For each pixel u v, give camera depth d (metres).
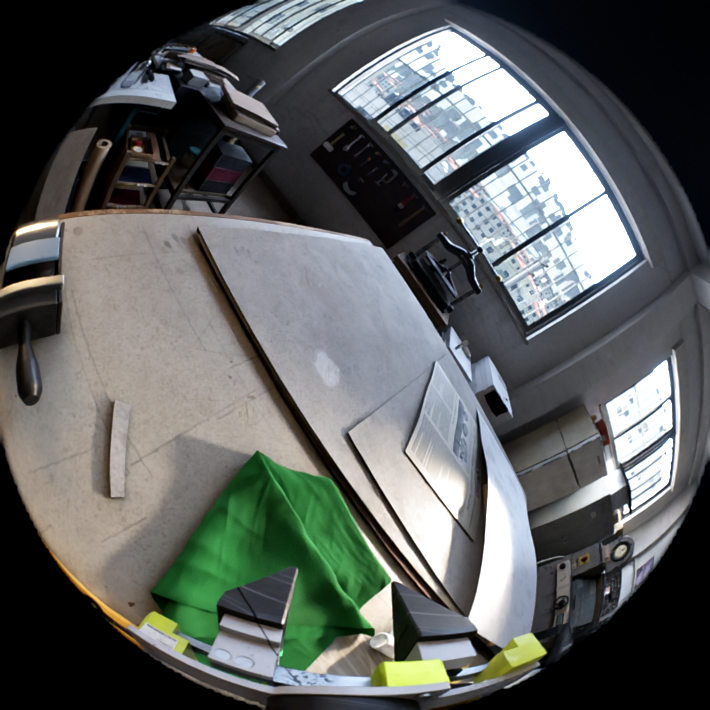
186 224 0.407
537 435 2.627
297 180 2.656
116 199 1.017
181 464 0.253
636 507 2.720
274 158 2.624
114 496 0.178
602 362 2.210
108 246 0.275
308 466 0.380
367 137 2.275
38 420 0.143
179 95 0.945
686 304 1.574
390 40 1.737
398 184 2.378
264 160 1.482
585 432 2.145
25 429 0.123
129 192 1.099
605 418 2.543
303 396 0.422
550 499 2.339
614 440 2.616
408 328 0.890
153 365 0.278
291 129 2.449
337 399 0.477
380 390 0.592
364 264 0.878
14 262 0.102
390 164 2.324
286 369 0.422
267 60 2.116
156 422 0.253
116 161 0.850
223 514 0.244
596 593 1.149
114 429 0.209
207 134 1.398
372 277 0.873
